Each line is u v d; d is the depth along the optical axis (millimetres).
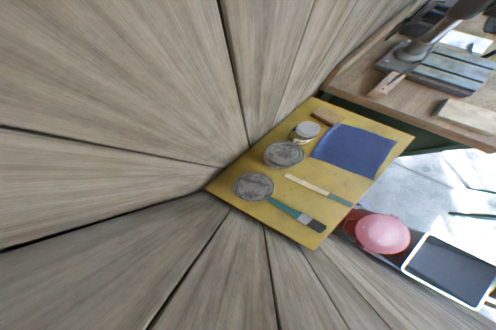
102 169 114
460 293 781
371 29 419
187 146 183
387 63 523
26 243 141
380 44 582
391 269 901
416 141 623
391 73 500
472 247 1113
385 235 793
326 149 502
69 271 114
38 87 58
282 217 449
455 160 1306
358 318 245
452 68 495
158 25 69
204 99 135
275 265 275
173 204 306
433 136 557
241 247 276
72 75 62
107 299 110
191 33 82
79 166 98
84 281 113
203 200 419
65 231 170
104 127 89
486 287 740
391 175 1288
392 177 1283
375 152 492
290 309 190
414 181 1267
